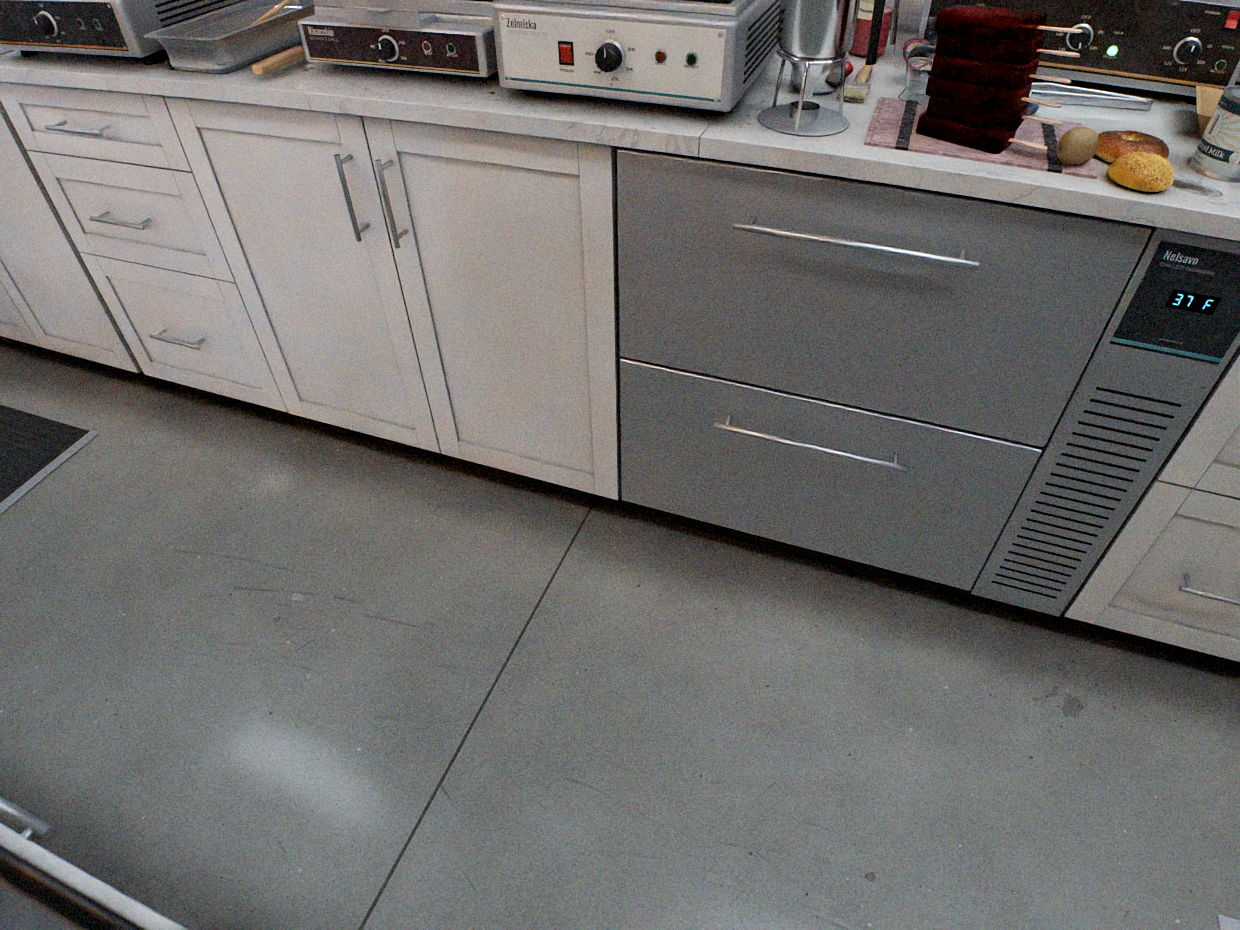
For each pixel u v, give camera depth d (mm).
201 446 1933
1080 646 1475
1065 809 1240
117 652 1478
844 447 1321
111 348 1974
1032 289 1020
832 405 1272
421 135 1199
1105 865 1172
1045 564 1335
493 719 1376
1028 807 1245
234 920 1125
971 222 991
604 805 1260
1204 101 1102
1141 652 1461
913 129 1035
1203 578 1238
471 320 1442
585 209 1187
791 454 1375
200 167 1414
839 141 1010
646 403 1418
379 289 1464
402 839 1219
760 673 1442
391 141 1227
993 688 1411
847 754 1321
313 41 1225
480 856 1200
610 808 1256
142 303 1787
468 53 1149
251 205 1443
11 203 1710
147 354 1923
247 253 1538
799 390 1274
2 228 1790
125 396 2093
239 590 1593
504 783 1288
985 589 1428
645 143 1058
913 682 1423
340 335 1606
